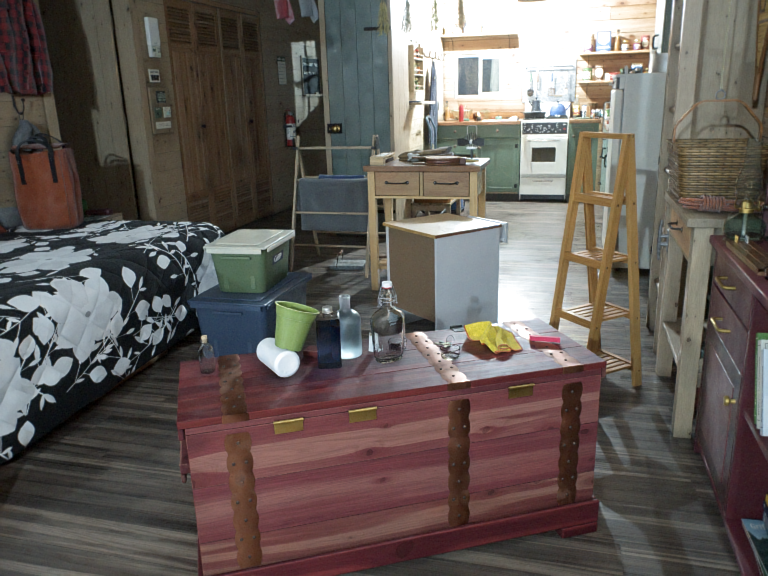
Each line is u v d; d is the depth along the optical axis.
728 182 2.368
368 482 1.682
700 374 2.328
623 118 4.320
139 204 5.211
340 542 1.707
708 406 2.101
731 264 1.818
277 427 1.574
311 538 1.682
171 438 2.514
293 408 1.574
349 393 1.631
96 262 2.707
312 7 3.958
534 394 1.743
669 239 2.758
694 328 2.288
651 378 2.907
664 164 3.233
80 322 2.486
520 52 7.753
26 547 1.919
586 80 7.496
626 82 4.256
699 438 2.229
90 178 5.241
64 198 3.462
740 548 1.713
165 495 2.152
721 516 1.964
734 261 1.797
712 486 2.000
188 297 3.205
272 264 3.218
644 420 2.543
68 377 2.441
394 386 1.662
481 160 4.230
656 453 2.312
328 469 1.642
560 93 7.751
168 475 2.266
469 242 3.284
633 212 2.577
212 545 1.613
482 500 1.791
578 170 2.694
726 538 1.868
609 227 2.547
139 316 2.837
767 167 3.113
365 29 5.459
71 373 2.455
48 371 2.350
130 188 5.140
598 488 2.120
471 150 4.248
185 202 5.606
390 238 3.501
